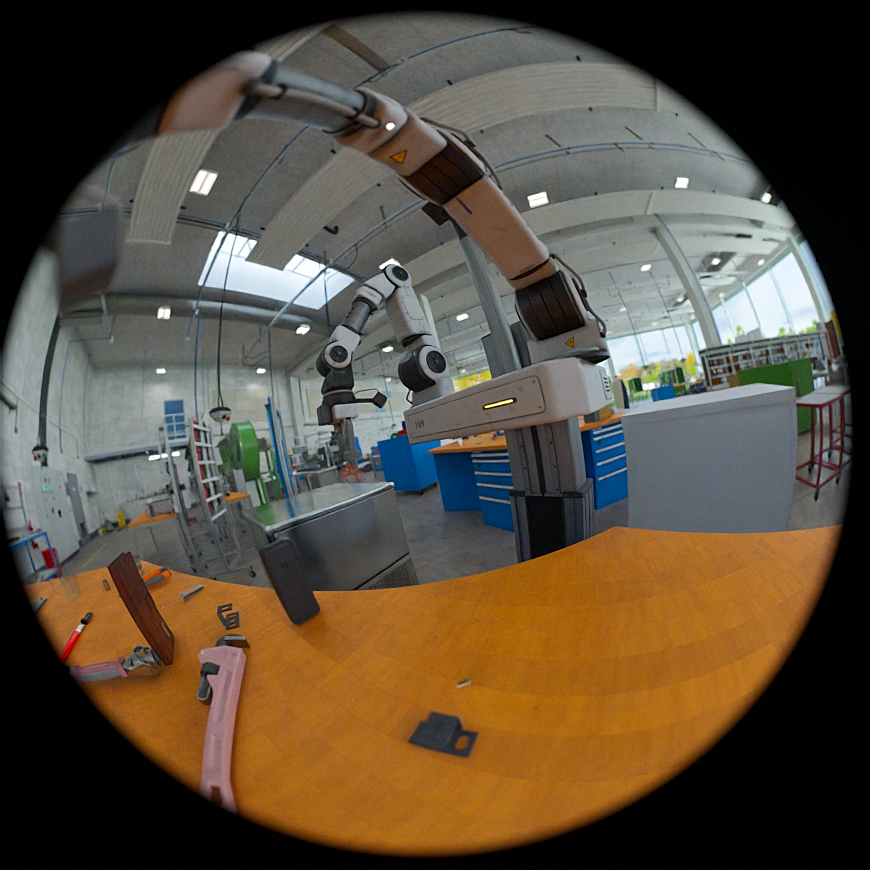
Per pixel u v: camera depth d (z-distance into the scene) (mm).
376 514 1310
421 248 5911
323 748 63
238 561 2178
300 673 155
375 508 1313
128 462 4692
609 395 370
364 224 4470
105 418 3799
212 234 2772
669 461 742
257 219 3087
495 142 2210
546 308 292
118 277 1658
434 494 4213
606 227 3954
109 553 1532
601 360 319
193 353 7017
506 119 1283
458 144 121
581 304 269
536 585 266
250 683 120
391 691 140
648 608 137
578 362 267
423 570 1785
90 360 2641
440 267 5893
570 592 226
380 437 18634
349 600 314
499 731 78
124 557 118
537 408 291
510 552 1752
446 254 5302
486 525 2419
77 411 2029
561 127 1410
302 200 2596
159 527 3804
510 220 201
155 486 5668
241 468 3938
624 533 295
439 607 273
